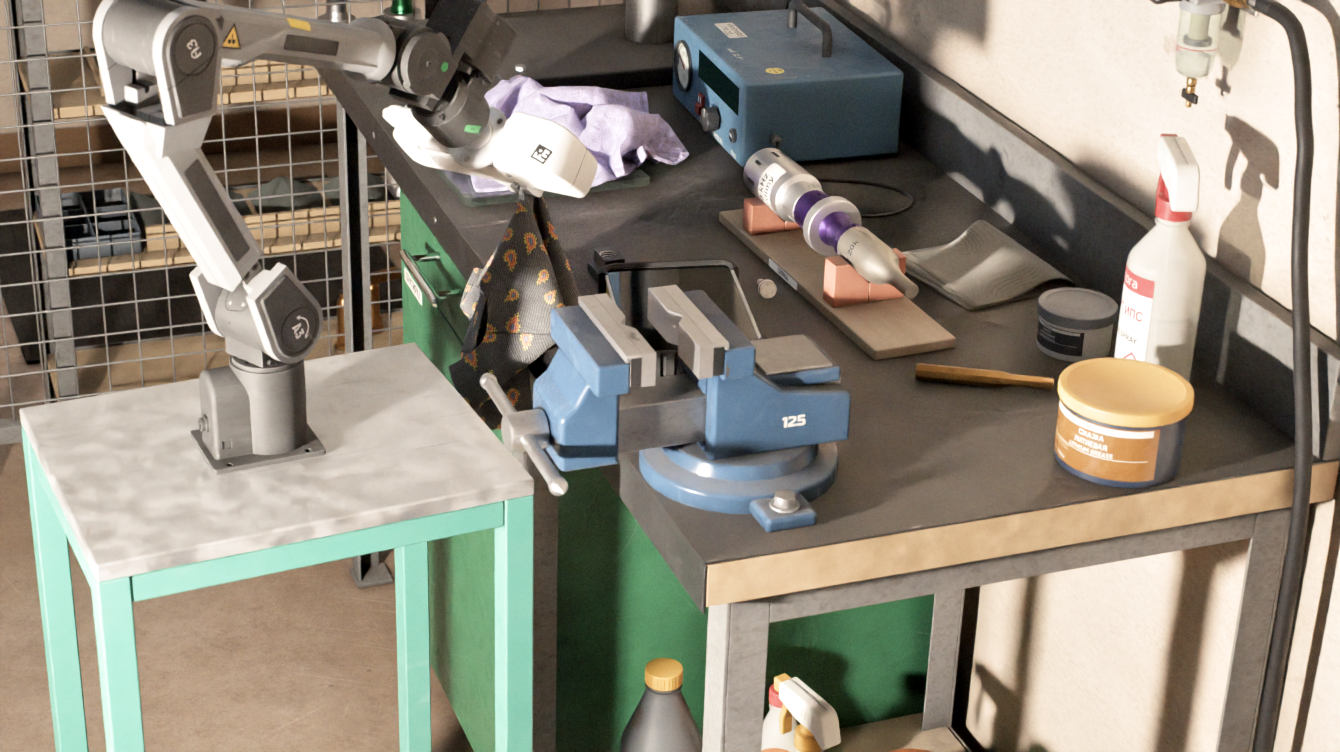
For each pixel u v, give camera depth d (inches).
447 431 79.77
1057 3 95.27
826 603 76.04
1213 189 86.08
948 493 77.29
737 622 75.05
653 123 103.53
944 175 104.81
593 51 116.75
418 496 75.50
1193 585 91.02
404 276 113.66
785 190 94.43
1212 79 85.21
